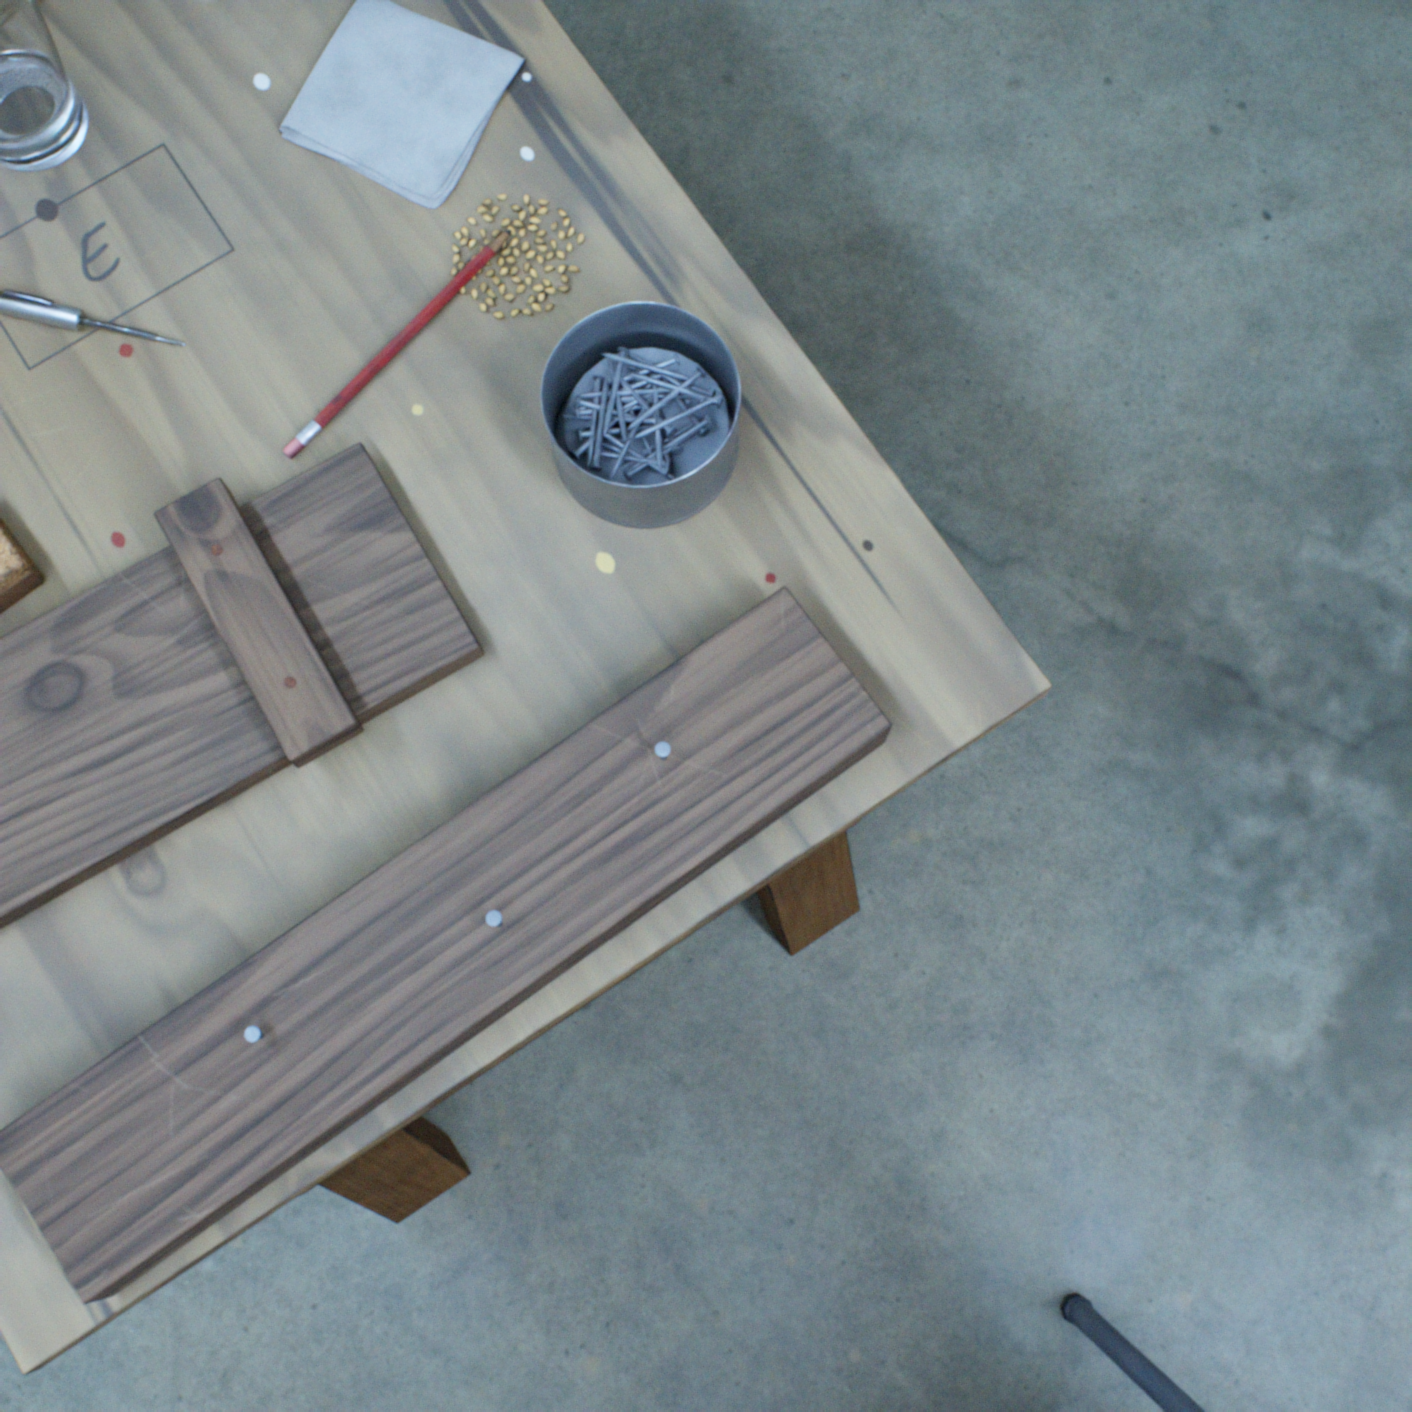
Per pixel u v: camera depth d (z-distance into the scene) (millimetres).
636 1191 1512
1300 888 1571
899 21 1796
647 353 882
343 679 844
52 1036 822
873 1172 1514
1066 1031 1542
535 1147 1522
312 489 868
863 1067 1536
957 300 1718
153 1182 768
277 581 836
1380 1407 1463
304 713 819
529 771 812
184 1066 781
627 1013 1550
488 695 861
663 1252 1500
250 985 789
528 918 795
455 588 875
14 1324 790
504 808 808
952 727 854
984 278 1724
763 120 1770
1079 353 1703
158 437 897
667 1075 1536
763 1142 1521
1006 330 1709
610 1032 1546
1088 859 1580
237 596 834
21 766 835
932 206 1744
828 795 847
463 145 932
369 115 938
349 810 847
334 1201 1513
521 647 867
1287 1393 1466
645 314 857
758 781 810
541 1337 1484
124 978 828
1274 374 1695
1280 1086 1528
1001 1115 1525
